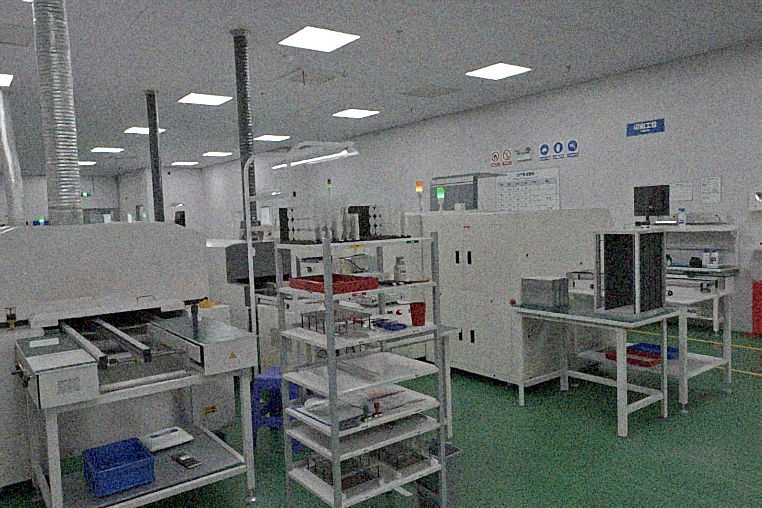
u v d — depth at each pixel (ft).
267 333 15.271
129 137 37.226
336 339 7.672
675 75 22.686
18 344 9.710
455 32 18.084
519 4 15.860
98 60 19.709
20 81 22.168
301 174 45.899
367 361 9.202
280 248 8.540
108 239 11.925
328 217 8.097
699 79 21.988
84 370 8.123
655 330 22.093
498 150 30.139
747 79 20.700
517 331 14.836
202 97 26.093
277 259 8.518
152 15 15.643
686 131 22.495
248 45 18.607
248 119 17.289
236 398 15.611
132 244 12.209
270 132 37.274
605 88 25.087
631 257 13.264
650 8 16.629
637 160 24.153
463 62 21.713
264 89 24.943
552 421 13.040
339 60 20.776
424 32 17.956
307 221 8.055
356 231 8.261
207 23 16.419
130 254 12.191
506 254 14.951
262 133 37.580
